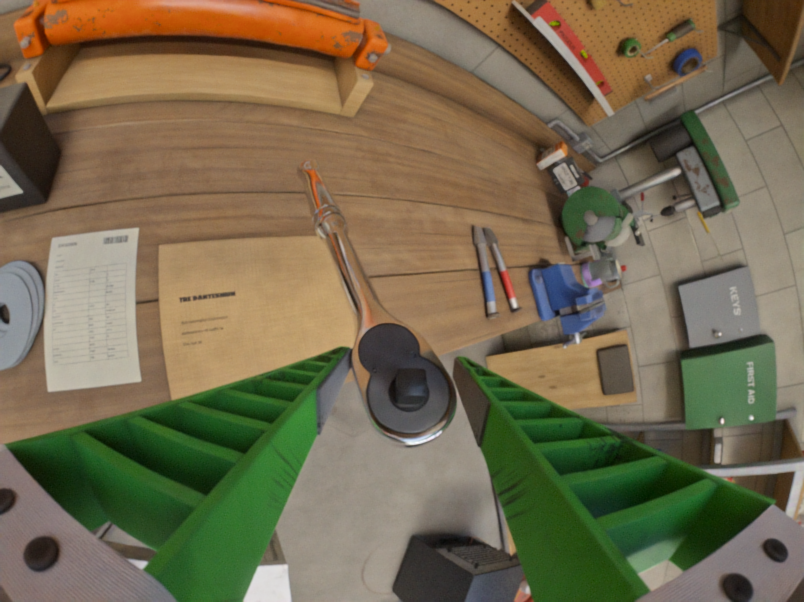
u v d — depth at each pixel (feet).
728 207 1.871
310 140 1.269
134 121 0.758
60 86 0.450
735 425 2.001
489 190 2.060
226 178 0.995
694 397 2.610
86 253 0.617
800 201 1.189
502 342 6.249
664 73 1.600
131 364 0.670
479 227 1.788
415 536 3.841
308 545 3.040
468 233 1.761
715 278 2.420
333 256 0.457
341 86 1.353
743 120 1.609
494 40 1.579
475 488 4.888
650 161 3.100
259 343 0.944
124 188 0.730
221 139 1.003
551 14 1.113
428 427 0.297
